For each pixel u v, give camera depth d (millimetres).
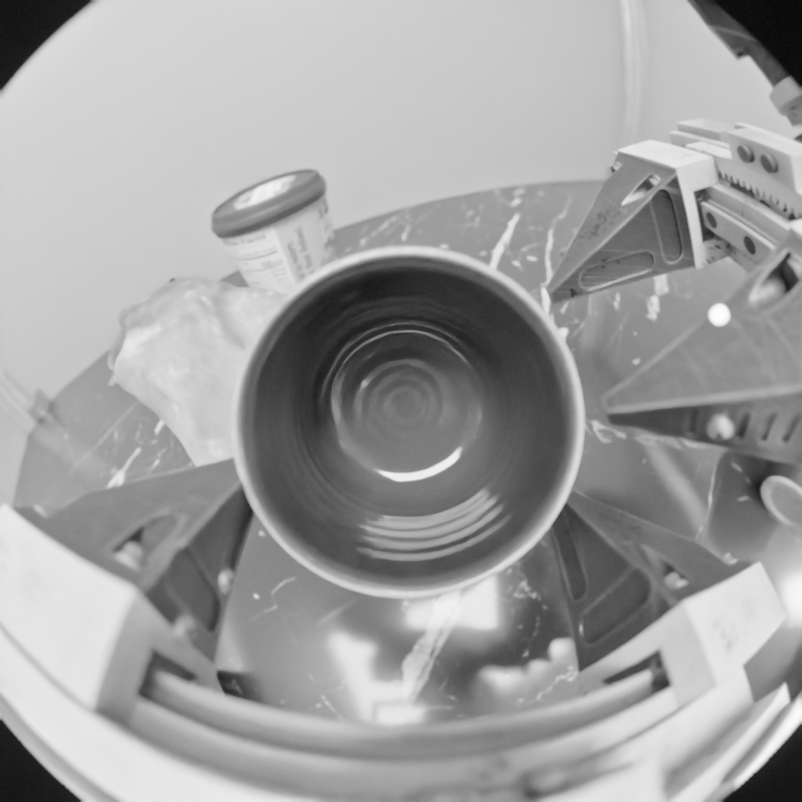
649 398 53
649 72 227
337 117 278
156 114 174
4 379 228
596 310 244
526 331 76
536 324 69
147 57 106
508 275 284
